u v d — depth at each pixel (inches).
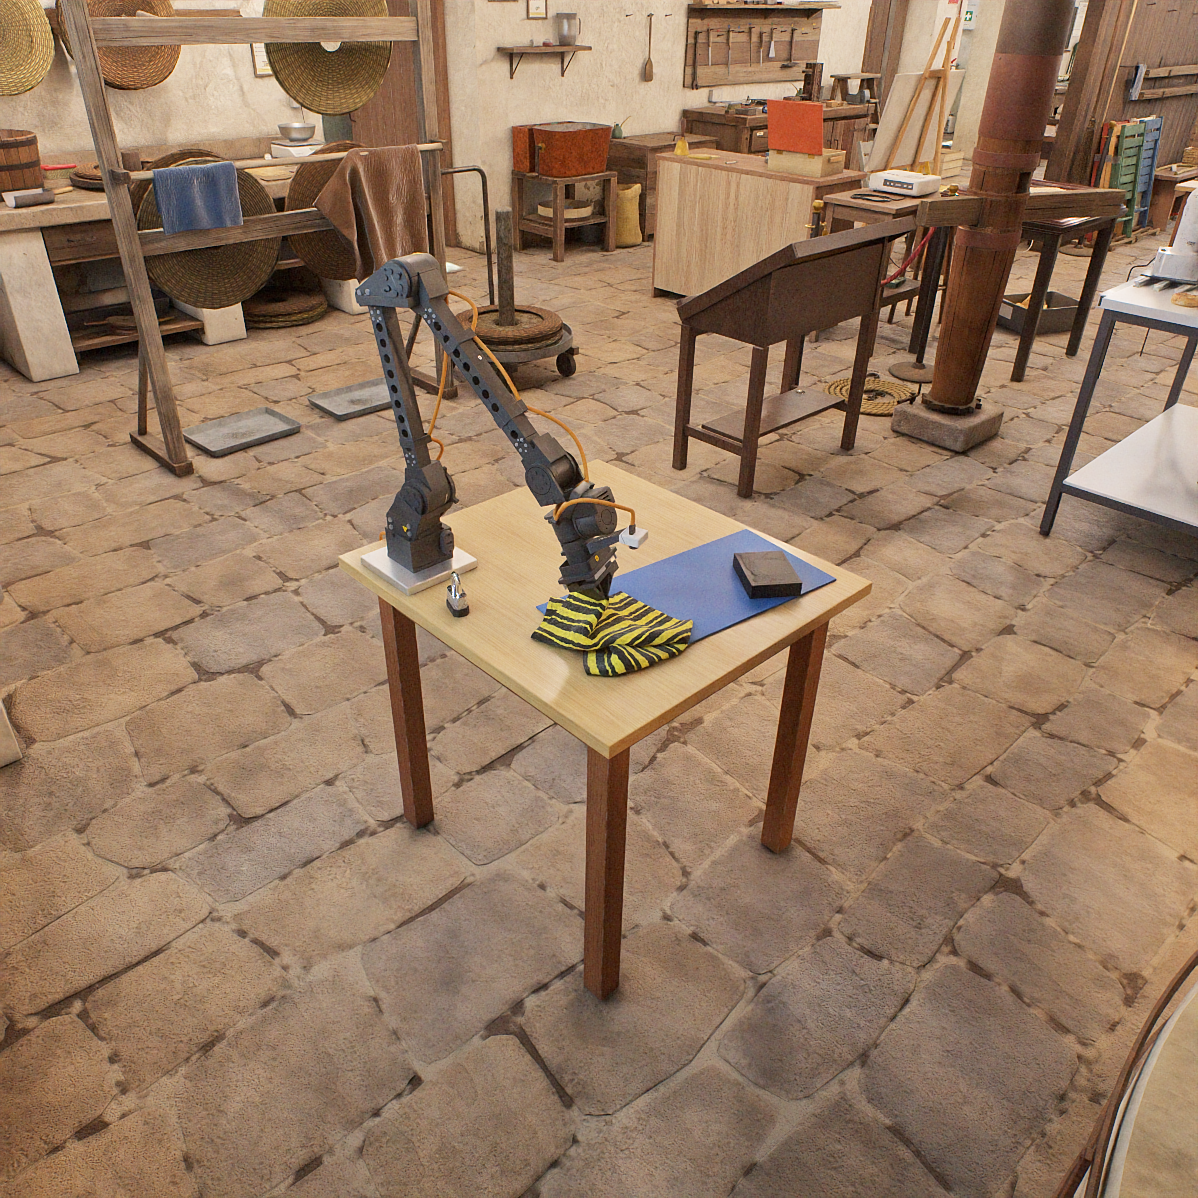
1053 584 130.55
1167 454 145.46
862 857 88.50
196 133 217.36
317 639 116.47
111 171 130.08
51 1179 63.48
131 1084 69.13
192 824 90.34
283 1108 67.79
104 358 200.98
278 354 204.58
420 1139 66.14
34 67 186.26
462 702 106.57
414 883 84.97
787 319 139.51
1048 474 160.43
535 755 99.31
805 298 140.53
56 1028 72.57
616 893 69.96
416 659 81.32
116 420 172.62
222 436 166.98
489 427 172.99
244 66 218.69
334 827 90.44
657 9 292.33
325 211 148.86
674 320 230.97
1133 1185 41.67
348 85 153.64
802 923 82.06
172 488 149.91
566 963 78.27
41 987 75.51
